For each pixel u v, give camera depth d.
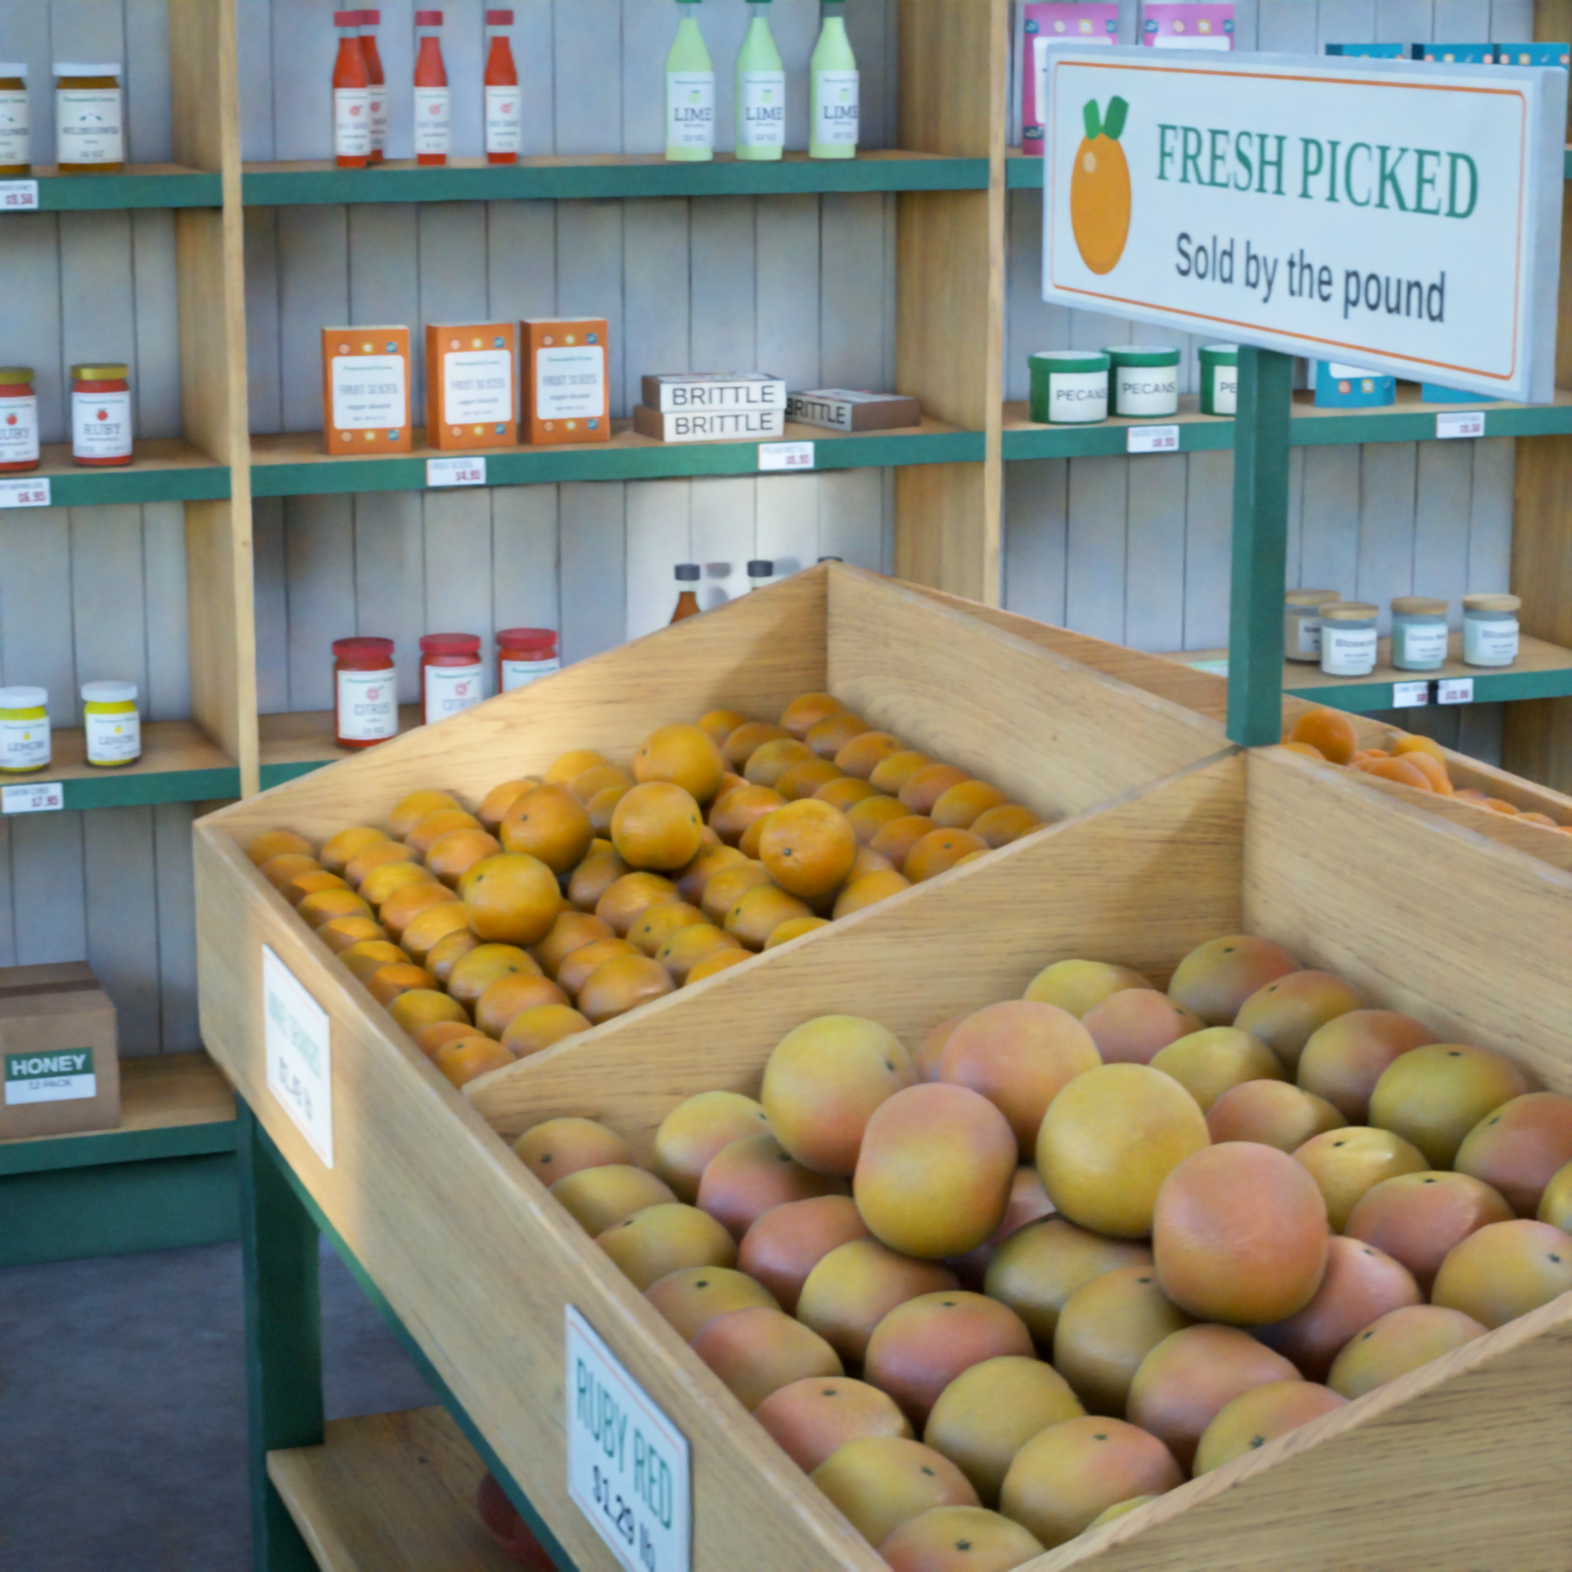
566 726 3.265
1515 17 5.028
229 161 4.151
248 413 4.536
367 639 4.428
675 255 4.684
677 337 4.708
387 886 2.980
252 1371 3.277
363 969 2.788
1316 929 2.470
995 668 2.965
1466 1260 1.941
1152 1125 2.030
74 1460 3.795
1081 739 2.814
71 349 4.444
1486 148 2.188
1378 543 5.127
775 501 4.802
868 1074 2.193
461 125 4.552
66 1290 4.283
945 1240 2.057
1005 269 4.845
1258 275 2.480
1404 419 4.743
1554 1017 2.188
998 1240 2.121
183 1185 4.411
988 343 4.521
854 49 4.708
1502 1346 1.706
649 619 4.776
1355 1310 1.934
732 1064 2.464
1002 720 2.959
